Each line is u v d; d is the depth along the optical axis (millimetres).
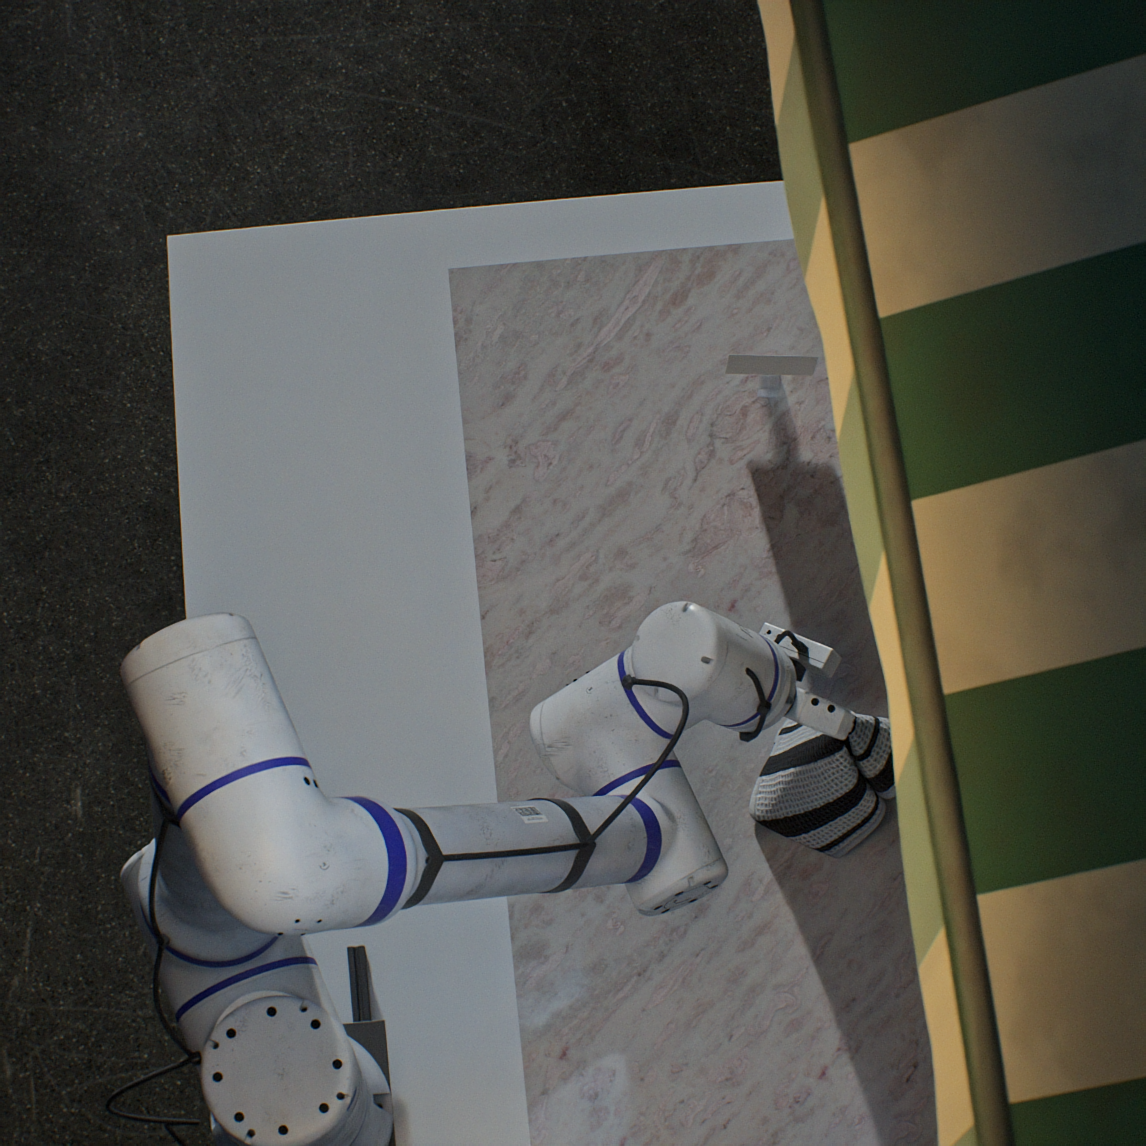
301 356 3396
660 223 3459
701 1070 3104
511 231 3454
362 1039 3088
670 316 3415
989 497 1415
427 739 3233
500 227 3456
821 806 3111
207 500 3332
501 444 3357
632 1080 3099
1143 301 1407
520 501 3332
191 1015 2844
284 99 4311
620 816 2678
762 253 3445
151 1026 3821
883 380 1453
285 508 3329
